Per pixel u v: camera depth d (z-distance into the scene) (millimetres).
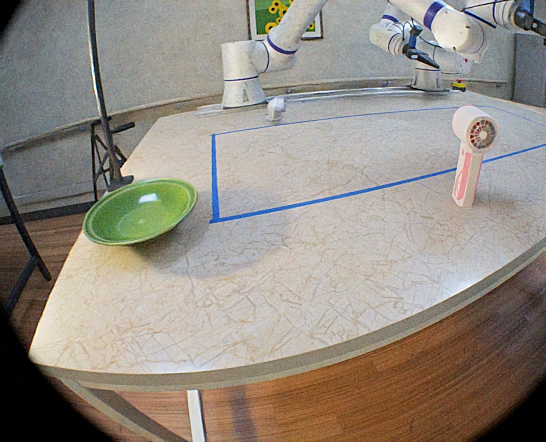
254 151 761
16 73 1492
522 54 2606
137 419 296
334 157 690
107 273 340
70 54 1649
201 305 302
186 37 1911
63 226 1956
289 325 275
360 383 886
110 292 307
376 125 923
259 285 333
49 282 1315
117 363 210
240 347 249
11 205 1079
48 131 1753
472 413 627
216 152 775
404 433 639
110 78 1850
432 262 340
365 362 978
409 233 403
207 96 2070
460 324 1055
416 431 634
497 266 307
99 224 409
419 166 615
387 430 668
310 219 460
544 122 971
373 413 749
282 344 253
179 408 768
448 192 500
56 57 1608
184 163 718
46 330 221
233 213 488
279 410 798
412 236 396
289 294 317
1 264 1350
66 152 1939
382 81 2465
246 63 1173
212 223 462
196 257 383
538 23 385
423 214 444
